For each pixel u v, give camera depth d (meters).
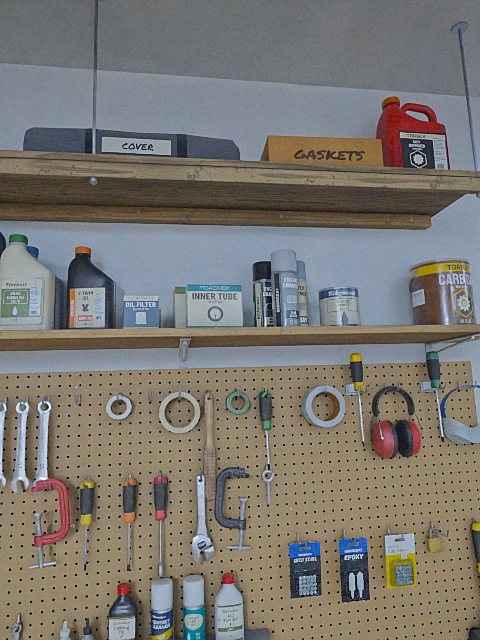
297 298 1.108
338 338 1.145
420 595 1.217
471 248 1.434
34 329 1.004
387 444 1.189
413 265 1.394
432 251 1.412
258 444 1.215
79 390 1.169
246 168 1.058
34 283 1.019
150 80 1.360
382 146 1.290
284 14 1.165
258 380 1.243
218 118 1.374
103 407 1.171
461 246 1.430
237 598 1.089
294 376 1.260
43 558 1.049
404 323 1.359
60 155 0.996
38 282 1.020
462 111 1.512
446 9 1.167
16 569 1.083
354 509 1.226
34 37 1.211
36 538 1.045
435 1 1.142
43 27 1.180
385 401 1.288
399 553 1.165
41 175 0.985
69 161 0.997
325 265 1.350
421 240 1.412
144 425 1.179
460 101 1.517
